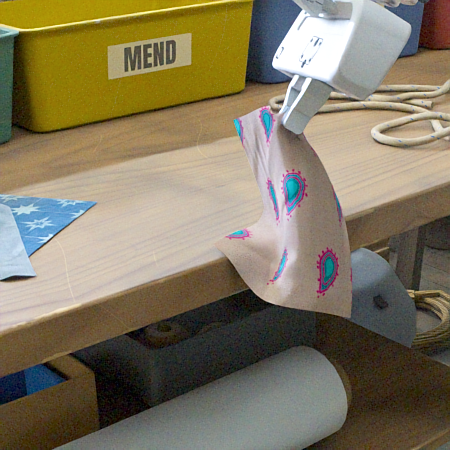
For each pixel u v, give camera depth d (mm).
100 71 1301
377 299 1842
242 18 1408
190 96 1403
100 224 975
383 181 1067
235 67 1432
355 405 1288
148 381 1284
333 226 880
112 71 1312
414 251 2765
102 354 1367
